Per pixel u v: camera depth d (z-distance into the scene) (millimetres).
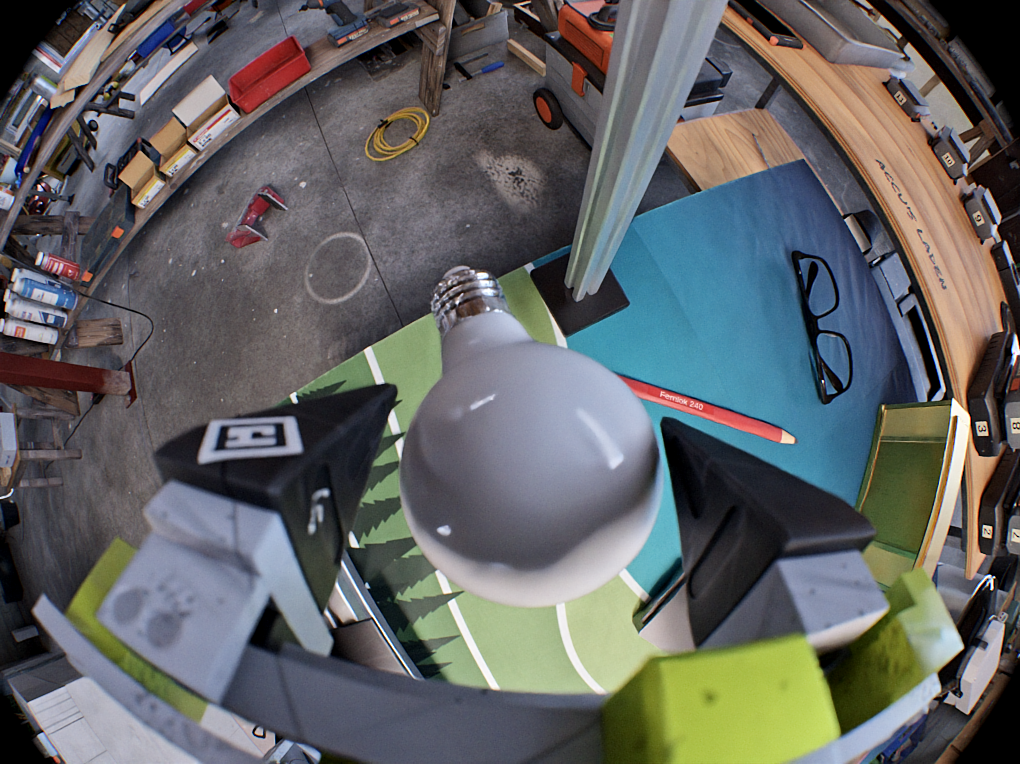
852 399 285
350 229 1143
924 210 244
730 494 63
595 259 218
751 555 53
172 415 1163
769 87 580
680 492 85
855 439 283
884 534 222
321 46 761
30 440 1316
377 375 320
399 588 308
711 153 656
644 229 311
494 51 1162
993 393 179
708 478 73
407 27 755
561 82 899
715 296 303
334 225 1150
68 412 1191
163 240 1232
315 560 58
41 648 1297
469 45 1118
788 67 269
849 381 268
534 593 89
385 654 259
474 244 1107
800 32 263
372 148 1162
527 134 1122
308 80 771
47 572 1253
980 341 226
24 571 1322
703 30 60
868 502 260
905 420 237
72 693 309
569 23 674
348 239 1141
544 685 292
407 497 99
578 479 82
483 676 297
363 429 80
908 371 279
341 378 323
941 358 267
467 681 297
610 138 123
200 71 1352
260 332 1146
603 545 85
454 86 1159
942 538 161
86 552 1195
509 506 82
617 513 85
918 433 214
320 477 62
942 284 239
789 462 289
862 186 291
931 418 199
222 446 51
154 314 1205
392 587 308
